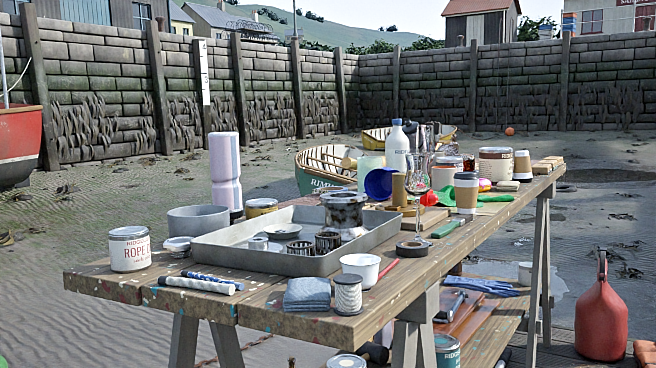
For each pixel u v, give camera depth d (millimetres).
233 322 859
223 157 1311
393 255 1085
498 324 2045
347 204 1176
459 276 2597
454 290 2288
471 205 1420
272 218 1322
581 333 2344
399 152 1828
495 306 2182
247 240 1223
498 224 1429
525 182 1916
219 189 1324
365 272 862
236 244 1190
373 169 1636
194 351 1304
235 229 1200
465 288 2434
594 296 2270
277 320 818
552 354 2394
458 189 1420
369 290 887
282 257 963
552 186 2139
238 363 1448
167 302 928
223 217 1211
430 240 1190
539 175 2081
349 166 1809
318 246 1093
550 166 2132
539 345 2473
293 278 964
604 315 2267
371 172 1655
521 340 2527
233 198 1332
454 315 2029
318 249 1094
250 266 1005
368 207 1527
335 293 799
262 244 1107
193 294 901
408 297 919
